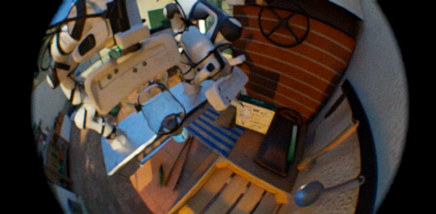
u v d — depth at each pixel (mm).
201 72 275
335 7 147
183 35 284
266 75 551
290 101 544
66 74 125
